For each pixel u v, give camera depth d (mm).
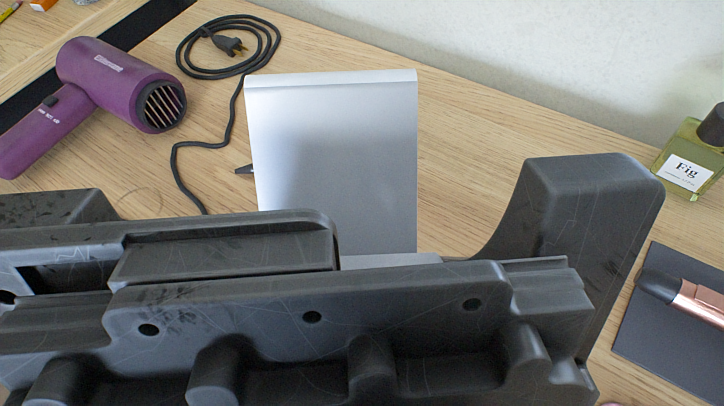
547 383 56
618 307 368
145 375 58
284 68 578
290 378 58
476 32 552
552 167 71
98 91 494
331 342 56
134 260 57
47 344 54
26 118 491
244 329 53
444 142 484
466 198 441
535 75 549
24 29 616
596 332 90
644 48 448
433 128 497
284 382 58
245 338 54
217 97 558
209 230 60
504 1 499
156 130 503
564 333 59
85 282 65
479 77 604
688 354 340
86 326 56
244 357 57
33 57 580
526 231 77
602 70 493
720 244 391
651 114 498
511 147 473
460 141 483
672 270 379
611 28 452
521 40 524
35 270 63
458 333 57
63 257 59
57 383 52
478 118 500
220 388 51
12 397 57
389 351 55
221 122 532
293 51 597
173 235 60
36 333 55
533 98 577
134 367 56
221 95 559
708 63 423
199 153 507
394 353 59
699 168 385
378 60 571
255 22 642
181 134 527
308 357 58
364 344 54
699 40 413
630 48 456
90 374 56
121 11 652
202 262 57
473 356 60
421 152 479
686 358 339
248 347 55
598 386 336
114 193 485
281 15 646
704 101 452
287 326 53
